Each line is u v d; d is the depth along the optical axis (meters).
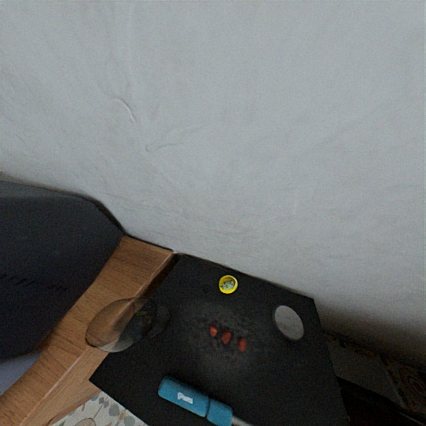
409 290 0.242
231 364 0.257
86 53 0.138
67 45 0.138
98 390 0.358
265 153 0.151
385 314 0.340
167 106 0.149
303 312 0.345
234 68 0.111
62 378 0.231
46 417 0.237
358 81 0.095
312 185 0.160
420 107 0.095
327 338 0.677
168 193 0.267
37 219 0.225
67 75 0.161
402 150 0.113
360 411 0.375
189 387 0.220
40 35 0.139
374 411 0.356
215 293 0.373
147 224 0.425
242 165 0.171
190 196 0.252
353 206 0.163
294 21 0.086
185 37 0.107
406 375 0.582
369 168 0.130
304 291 0.403
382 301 0.299
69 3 0.115
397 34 0.079
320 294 0.381
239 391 0.230
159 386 0.229
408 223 0.156
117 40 0.122
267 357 0.268
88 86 0.162
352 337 0.608
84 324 0.295
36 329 0.231
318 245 0.234
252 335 0.297
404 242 0.175
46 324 0.244
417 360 0.538
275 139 0.138
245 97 0.122
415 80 0.088
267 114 0.126
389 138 0.111
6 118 0.263
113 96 0.161
